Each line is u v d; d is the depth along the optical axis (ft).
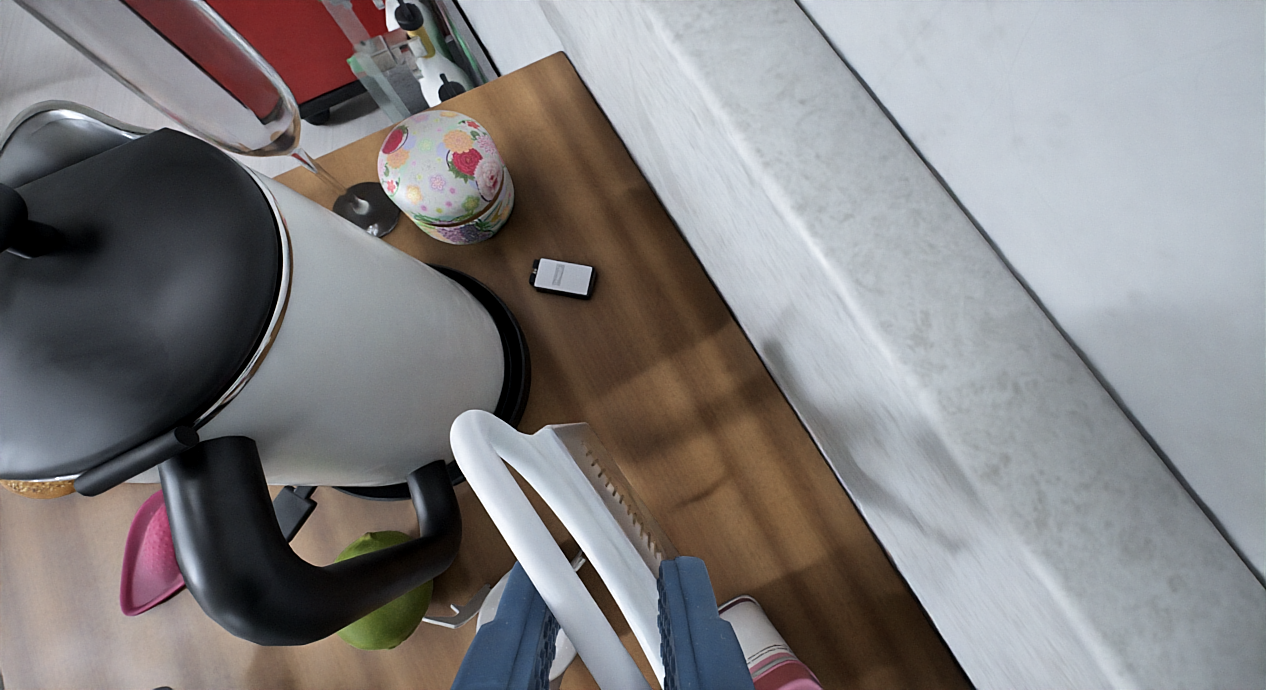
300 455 0.585
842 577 1.047
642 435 1.113
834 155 0.440
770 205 0.447
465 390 0.858
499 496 0.280
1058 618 0.366
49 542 1.036
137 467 0.404
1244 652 0.346
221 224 0.446
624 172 1.281
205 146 0.477
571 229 1.237
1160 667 0.342
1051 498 0.370
